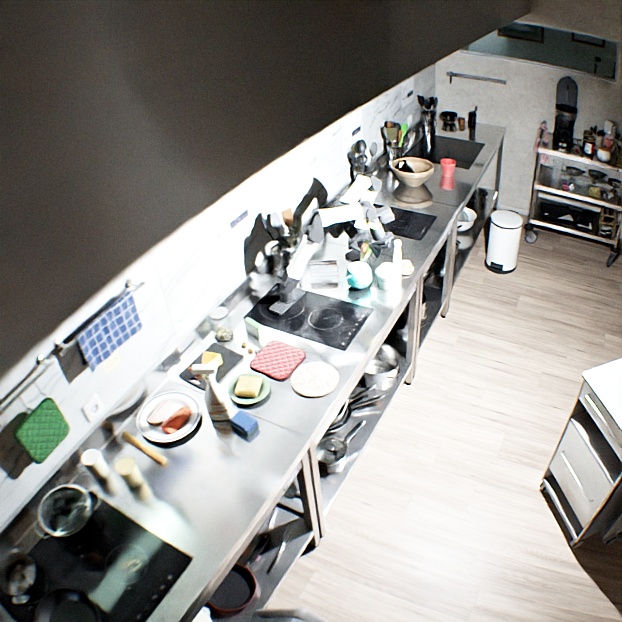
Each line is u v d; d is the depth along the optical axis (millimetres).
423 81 4113
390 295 2441
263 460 1747
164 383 2067
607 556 2050
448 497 2490
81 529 1376
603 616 1793
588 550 2104
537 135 3923
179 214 668
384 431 2875
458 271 3701
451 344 3401
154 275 1906
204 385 2039
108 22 460
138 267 1816
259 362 2123
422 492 2532
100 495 1629
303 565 2247
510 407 2925
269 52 737
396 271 2435
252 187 2340
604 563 2023
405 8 1163
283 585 2163
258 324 2235
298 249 2300
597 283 3824
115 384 1840
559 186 3966
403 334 3205
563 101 3793
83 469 1716
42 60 405
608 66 7442
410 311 2791
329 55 900
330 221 2214
